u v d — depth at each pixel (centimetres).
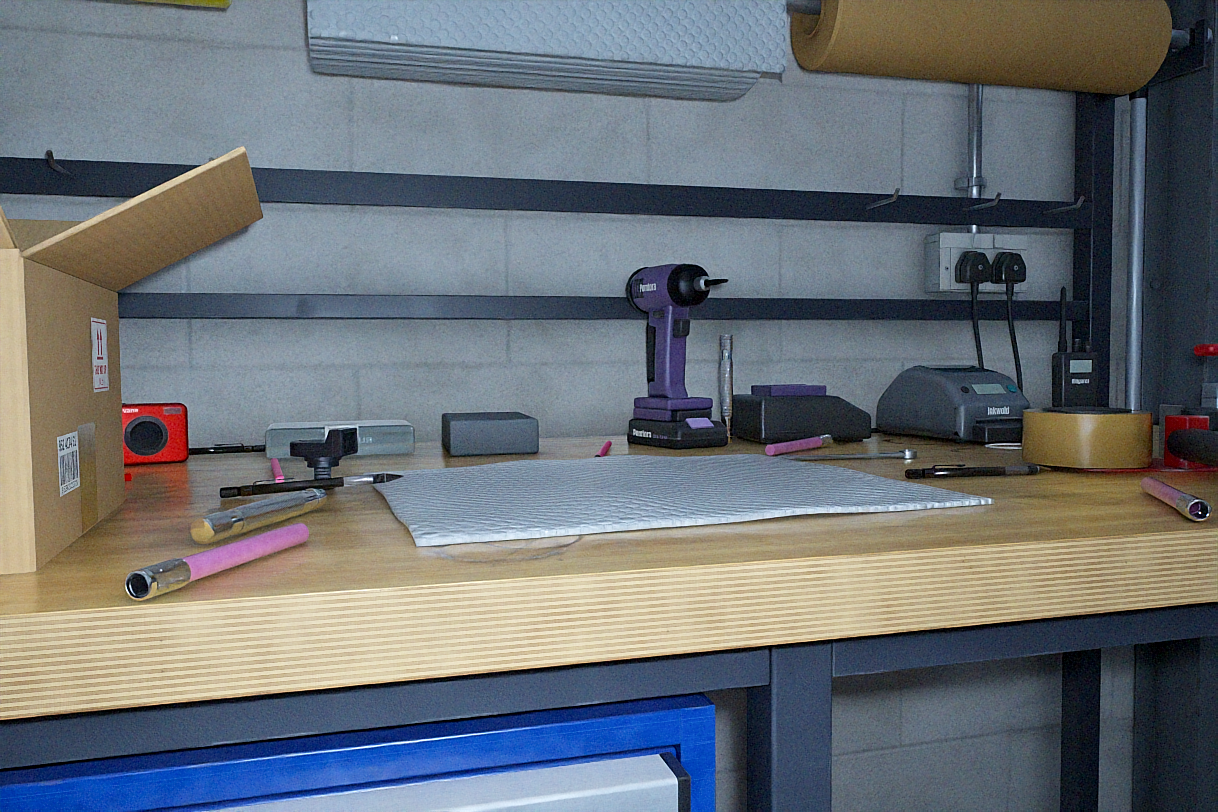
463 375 123.8
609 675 52.1
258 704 47.3
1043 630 59.7
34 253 47.8
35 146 109.3
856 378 139.1
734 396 122.4
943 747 146.3
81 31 110.0
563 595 45.8
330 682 43.1
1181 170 148.9
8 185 104.6
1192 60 127.5
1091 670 144.2
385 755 50.4
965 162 142.2
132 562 49.7
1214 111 143.3
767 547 52.1
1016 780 150.2
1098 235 143.6
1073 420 83.5
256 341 116.8
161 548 53.4
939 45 113.0
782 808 55.2
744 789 137.5
